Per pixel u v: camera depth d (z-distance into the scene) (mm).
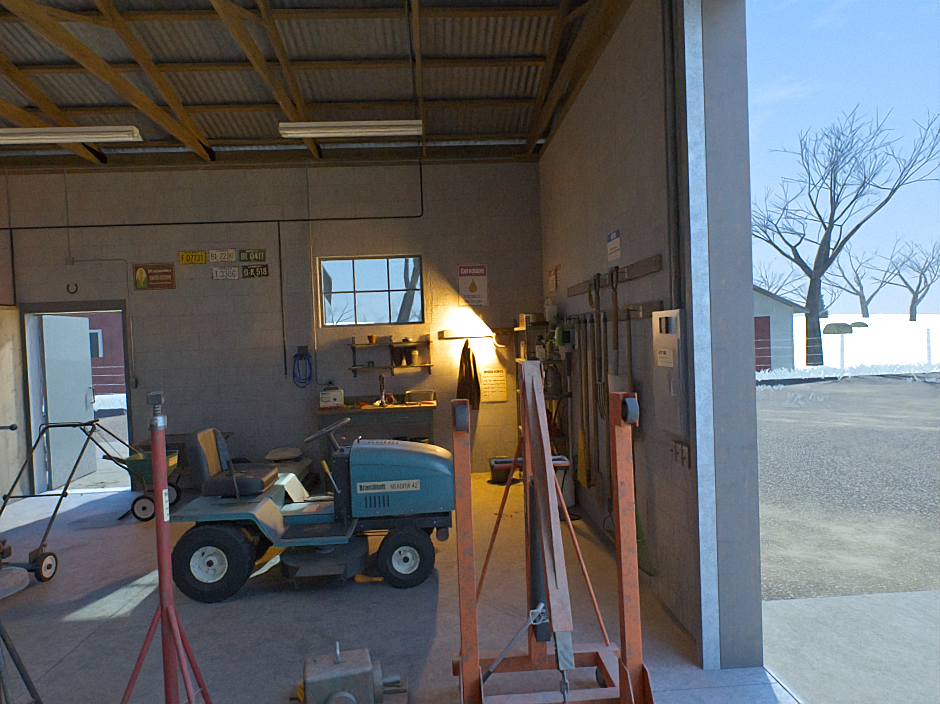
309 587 3928
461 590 2198
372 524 4118
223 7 3757
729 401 2776
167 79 5762
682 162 2804
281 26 5180
